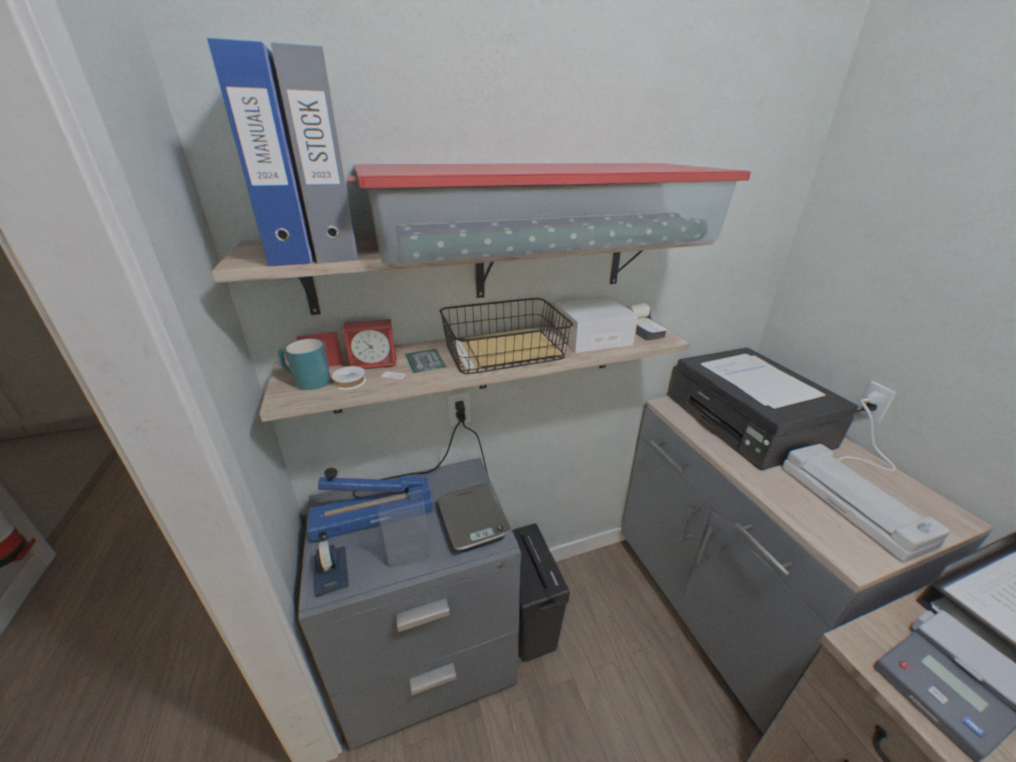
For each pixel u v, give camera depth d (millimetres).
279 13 796
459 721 1371
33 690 1430
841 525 1085
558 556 1880
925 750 750
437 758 1288
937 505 1150
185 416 675
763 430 1226
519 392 1400
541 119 1036
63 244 529
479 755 1296
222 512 775
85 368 599
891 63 1159
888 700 799
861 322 1329
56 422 2636
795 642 1122
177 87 795
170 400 656
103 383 615
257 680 1012
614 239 921
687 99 1136
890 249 1227
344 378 967
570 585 1793
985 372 1075
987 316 1055
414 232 836
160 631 1604
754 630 1253
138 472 690
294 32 815
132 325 594
